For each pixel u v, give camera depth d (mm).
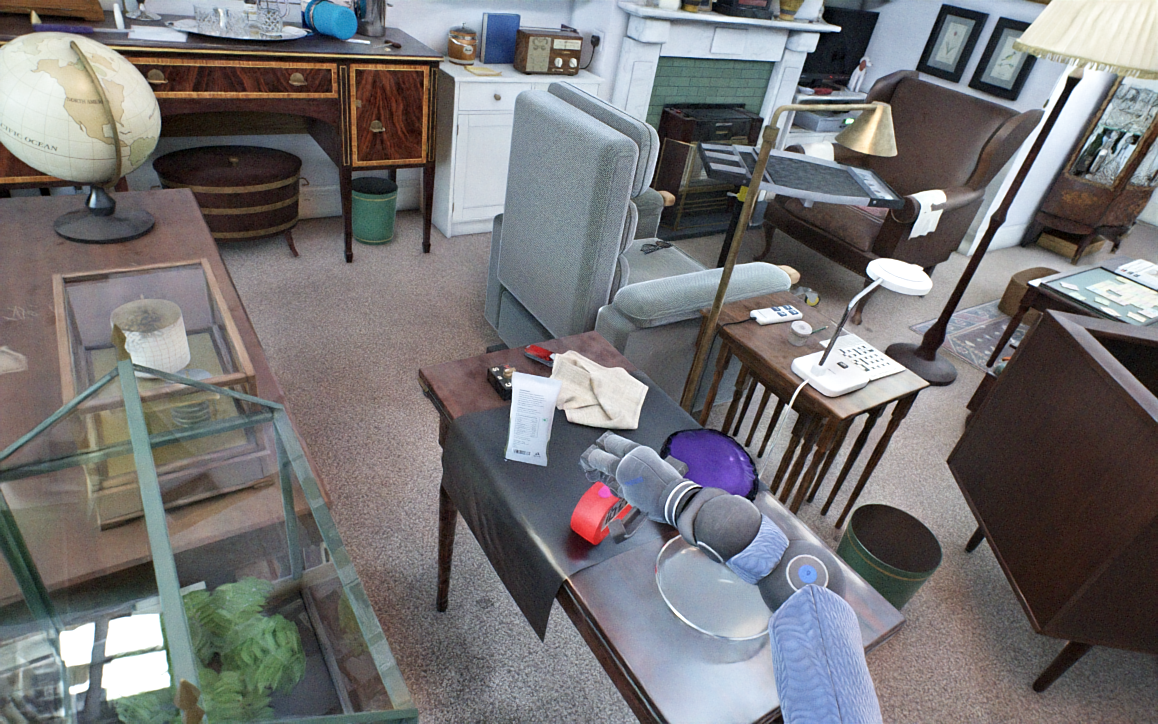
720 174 2644
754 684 884
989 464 1888
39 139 1334
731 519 747
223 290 1449
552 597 998
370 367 2506
